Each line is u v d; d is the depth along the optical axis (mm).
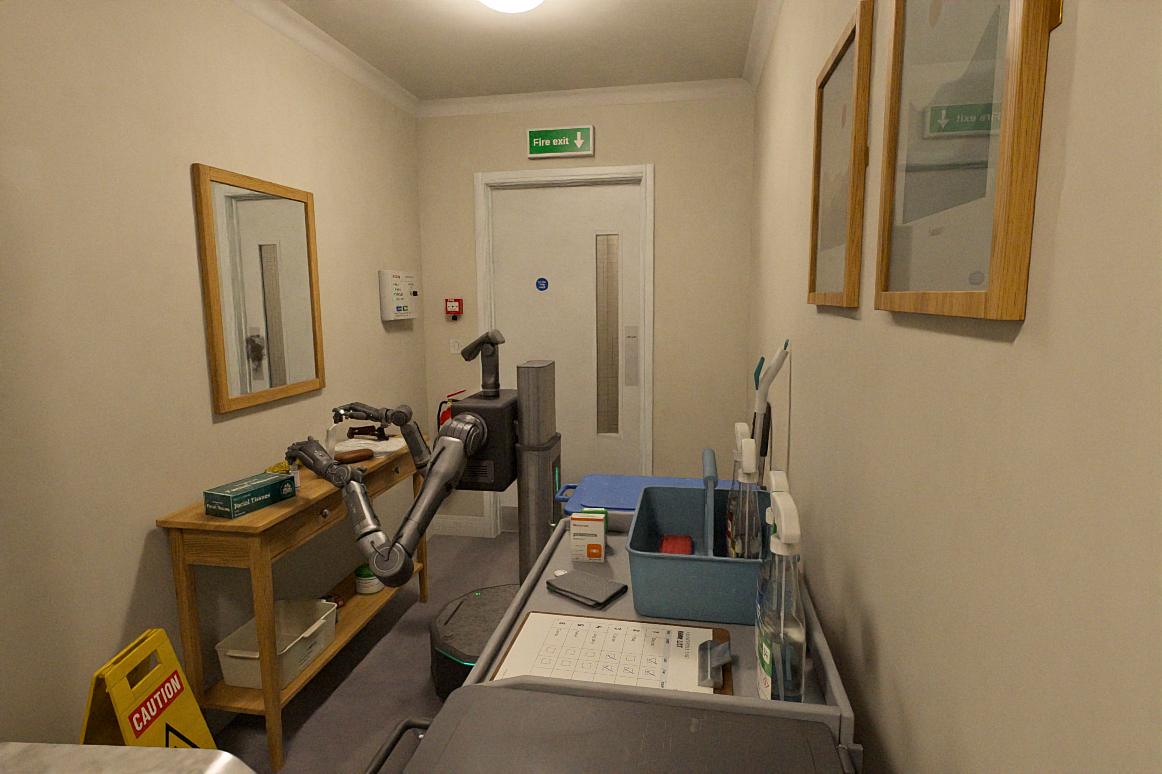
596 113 3407
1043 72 525
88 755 659
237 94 2205
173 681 1649
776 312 2252
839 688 793
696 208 3379
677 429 3560
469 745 704
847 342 1197
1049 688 507
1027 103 530
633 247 3542
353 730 2146
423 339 3747
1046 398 518
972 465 653
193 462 2036
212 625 2128
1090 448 460
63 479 1616
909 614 835
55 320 1590
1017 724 556
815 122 1436
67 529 1629
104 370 1724
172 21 1929
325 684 2403
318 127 2679
